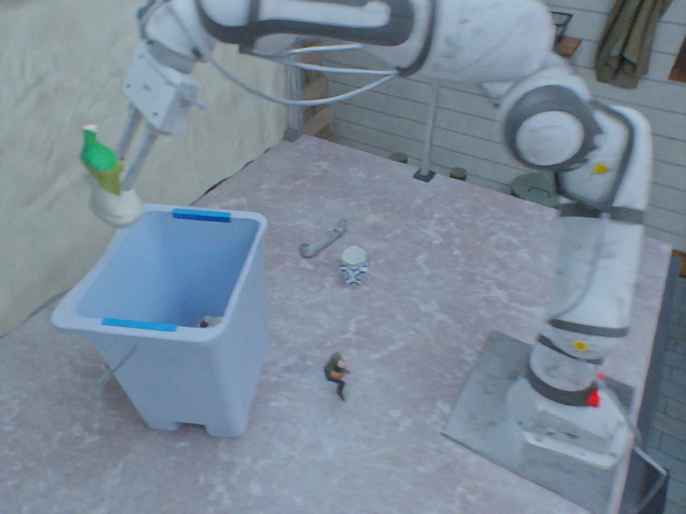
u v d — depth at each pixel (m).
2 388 1.120
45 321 1.264
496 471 0.983
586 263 0.759
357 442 1.027
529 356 0.996
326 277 1.382
